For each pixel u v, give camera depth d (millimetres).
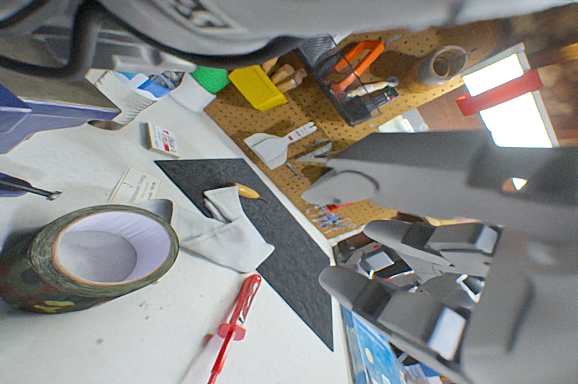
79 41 68
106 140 281
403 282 215
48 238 133
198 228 295
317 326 389
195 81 531
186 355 193
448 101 704
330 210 764
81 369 140
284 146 624
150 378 164
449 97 699
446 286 150
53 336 139
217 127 677
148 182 292
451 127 739
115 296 144
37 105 116
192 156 433
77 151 238
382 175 54
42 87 121
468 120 725
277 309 336
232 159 590
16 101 101
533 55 509
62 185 203
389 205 61
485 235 95
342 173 64
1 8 58
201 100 573
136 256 215
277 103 611
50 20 66
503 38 574
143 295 197
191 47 67
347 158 59
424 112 725
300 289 426
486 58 481
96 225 191
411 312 78
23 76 116
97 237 198
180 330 203
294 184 762
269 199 619
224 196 405
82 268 174
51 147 218
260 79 517
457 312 74
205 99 577
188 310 222
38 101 115
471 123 728
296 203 797
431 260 116
